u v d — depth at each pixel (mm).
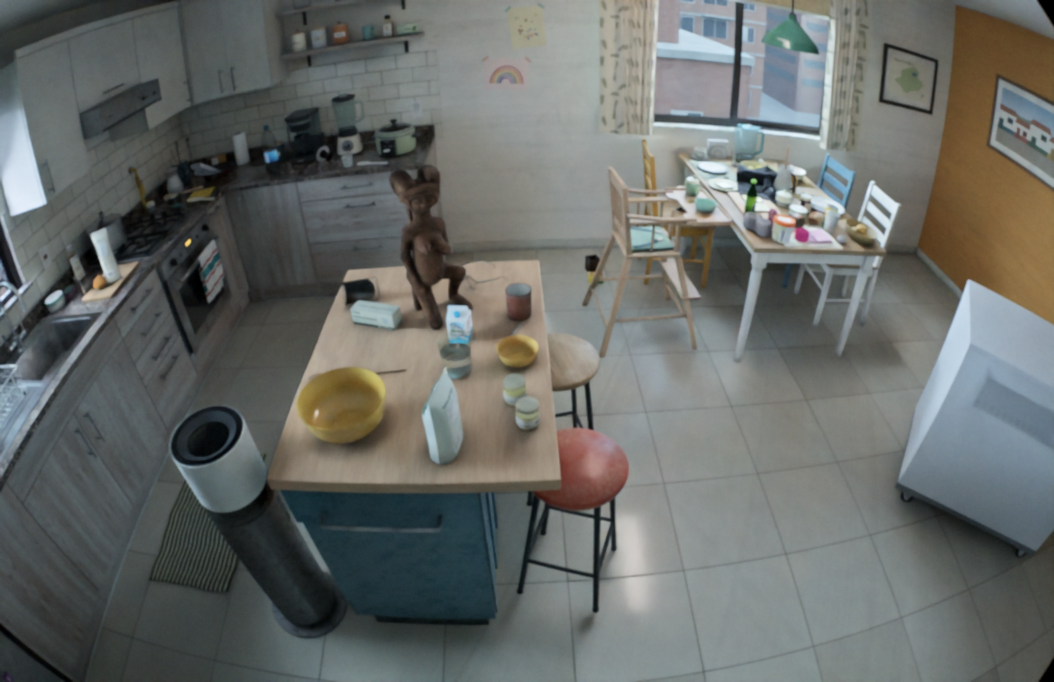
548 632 1836
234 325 3434
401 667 1718
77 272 2203
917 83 3152
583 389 2886
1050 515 1451
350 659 1732
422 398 1534
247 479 1364
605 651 1759
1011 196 2675
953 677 1337
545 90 3398
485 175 3754
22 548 1248
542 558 2101
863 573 1861
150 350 2346
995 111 2626
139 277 2207
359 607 1754
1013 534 1637
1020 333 1609
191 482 1288
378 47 3173
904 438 2433
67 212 2198
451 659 1752
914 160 3566
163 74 2550
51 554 1412
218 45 2746
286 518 1569
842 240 2542
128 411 2123
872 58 3098
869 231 2615
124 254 2364
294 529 1623
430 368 1636
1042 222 2369
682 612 1860
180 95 2793
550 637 1819
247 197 3149
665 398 2807
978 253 3186
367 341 1750
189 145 3299
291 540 1588
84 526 1667
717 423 2644
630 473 2431
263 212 3220
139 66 2283
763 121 3556
